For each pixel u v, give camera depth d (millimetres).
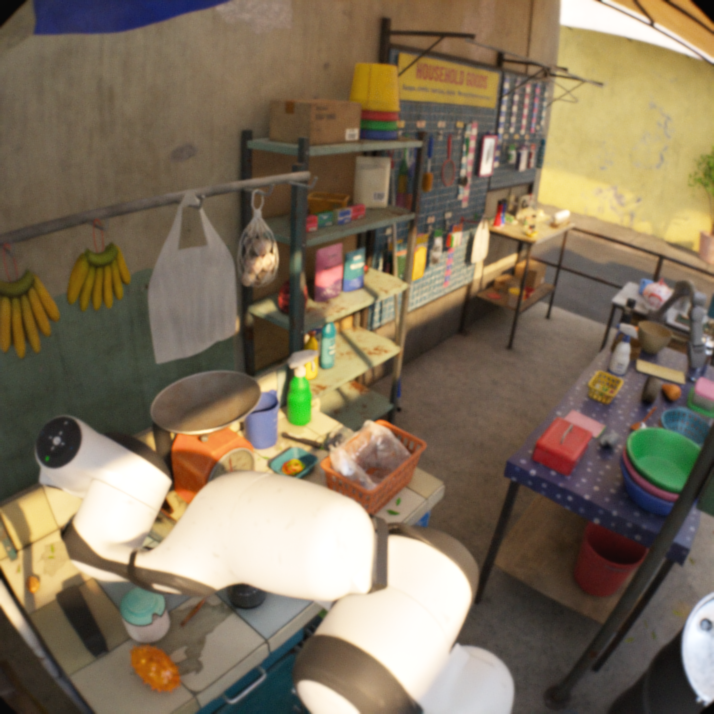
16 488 1686
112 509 588
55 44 1233
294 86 2056
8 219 1371
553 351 4033
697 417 1753
